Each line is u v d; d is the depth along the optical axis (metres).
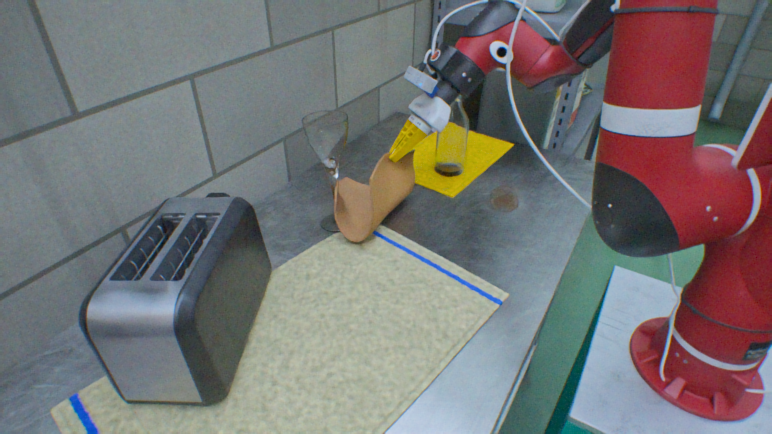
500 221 0.948
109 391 0.612
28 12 0.543
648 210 0.542
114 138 0.689
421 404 0.608
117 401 0.600
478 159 1.158
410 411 0.599
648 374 0.745
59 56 0.588
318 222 0.939
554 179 1.089
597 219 0.602
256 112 0.926
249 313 0.671
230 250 0.616
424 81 0.811
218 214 0.655
